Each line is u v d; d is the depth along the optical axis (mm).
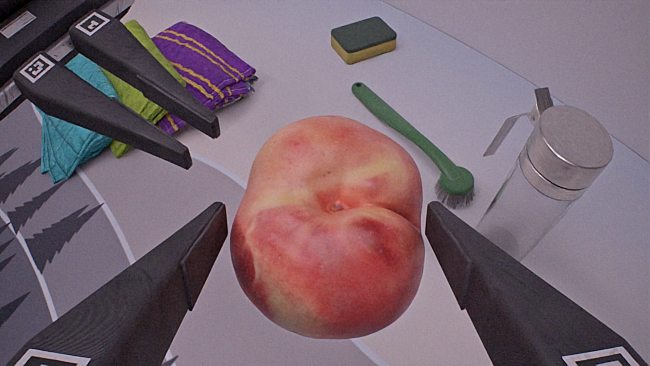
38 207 495
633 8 415
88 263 450
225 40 682
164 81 189
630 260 437
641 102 481
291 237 136
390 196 150
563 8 493
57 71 182
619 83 493
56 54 199
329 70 630
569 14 491
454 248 122
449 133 554
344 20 707
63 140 515
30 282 433
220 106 560
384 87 606
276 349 397
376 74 623
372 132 164
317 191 151
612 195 491
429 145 493
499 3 566
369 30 637
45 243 464
